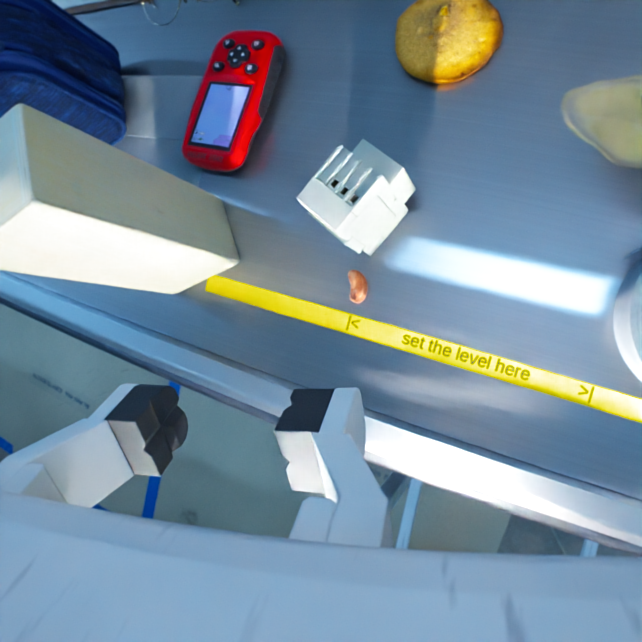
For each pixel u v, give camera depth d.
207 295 0.418
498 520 1.103
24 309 0.557
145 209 0.299
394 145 0.360
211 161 0.397
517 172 0.325
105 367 1.594
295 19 0.397
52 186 0.226
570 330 0.309
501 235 0.329
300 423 0.093
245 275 0.405
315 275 0.381
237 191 0.411
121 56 0.477
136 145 0.459
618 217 0.299
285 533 1.316
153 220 0.304
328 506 0.071
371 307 0.363
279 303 0.391
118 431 0.105
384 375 0.357
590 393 0.303
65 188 0.235
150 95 0.456
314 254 0.382
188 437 1.450
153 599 0.051
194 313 0.423
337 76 0.380
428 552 0.054
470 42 0.326
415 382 0.349
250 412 0.432
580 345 0.307
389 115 0.362
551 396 0.313
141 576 0.055
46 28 0.356
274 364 0.392
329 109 0.381
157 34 0.458
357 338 0.366
